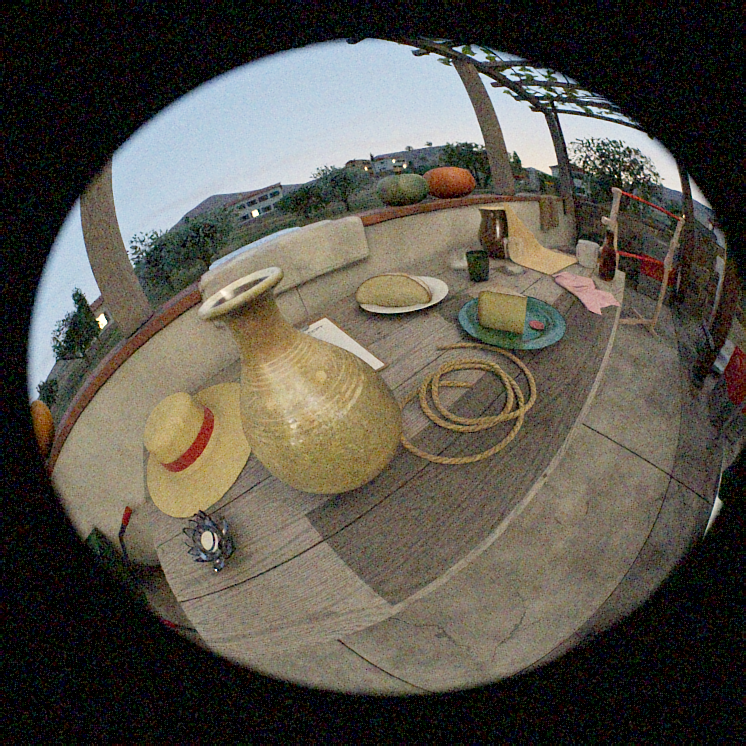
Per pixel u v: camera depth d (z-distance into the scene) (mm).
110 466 379
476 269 785
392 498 287
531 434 313
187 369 559
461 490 278
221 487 316
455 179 847
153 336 448
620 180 1632
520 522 743
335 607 165
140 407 468
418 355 492
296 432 198
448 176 839
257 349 185
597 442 889
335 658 286
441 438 344
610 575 345
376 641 393
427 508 268
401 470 317
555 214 1576
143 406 476
